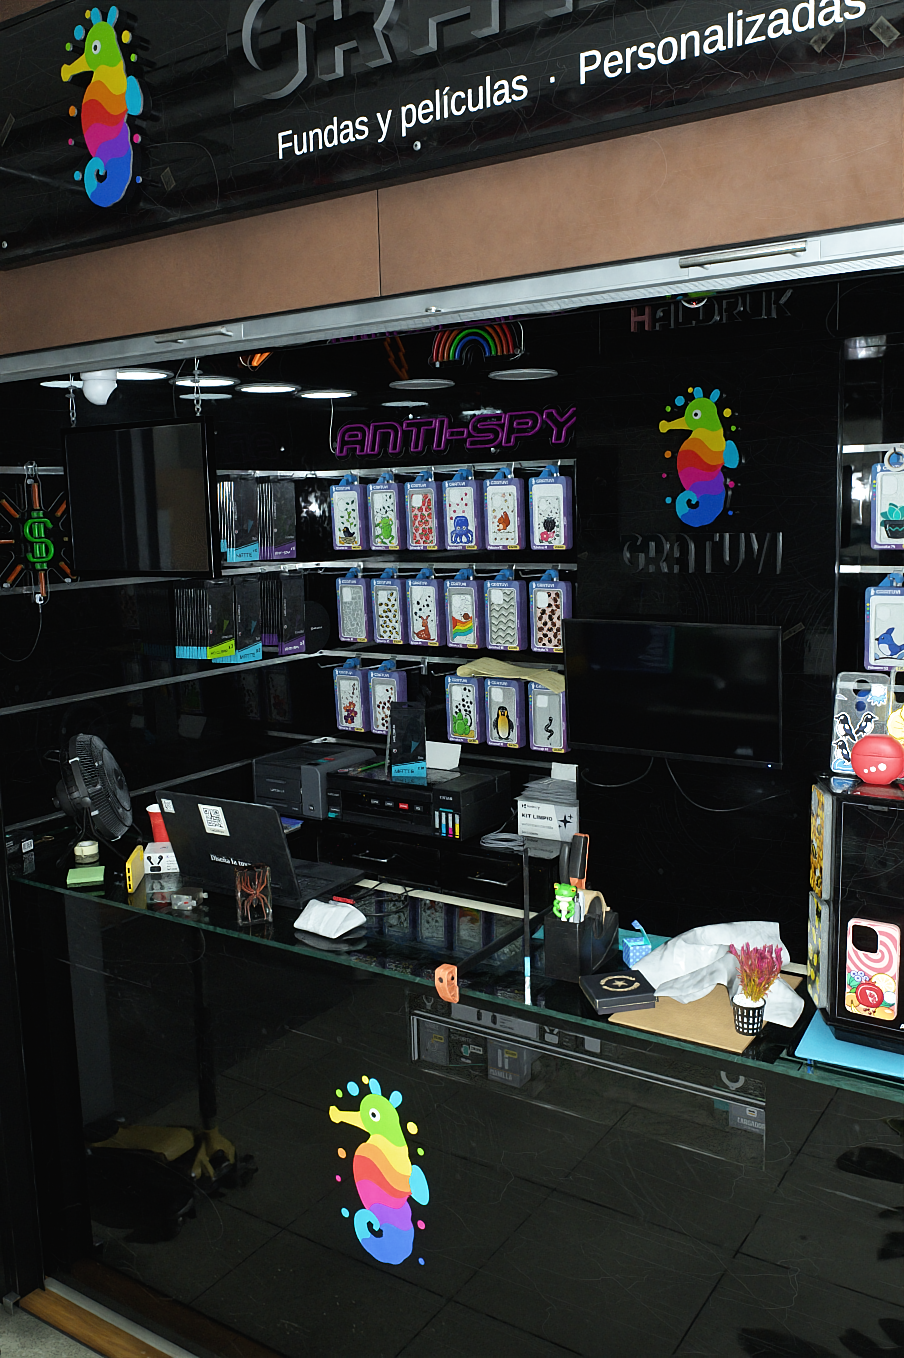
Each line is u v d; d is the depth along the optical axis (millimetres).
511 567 3308
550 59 1424
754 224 1349
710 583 2770
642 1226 1774
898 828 1555
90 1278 2613
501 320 2189
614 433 2852
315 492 3670
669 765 2896
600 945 1951
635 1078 1925
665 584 2834
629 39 1366
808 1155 1606
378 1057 2028
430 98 1525
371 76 1571
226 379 3013
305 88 1634
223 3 1694
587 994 1808
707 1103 1839
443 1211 1995
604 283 1482
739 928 1932
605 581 2922
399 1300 2083
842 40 1237
